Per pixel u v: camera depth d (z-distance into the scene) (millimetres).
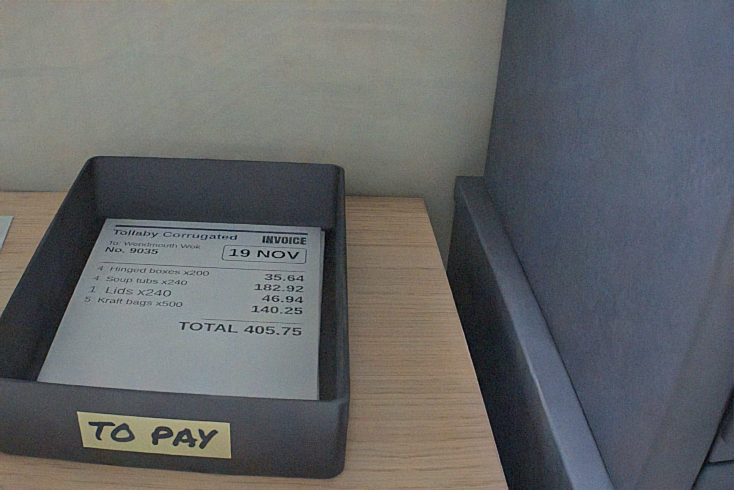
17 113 588
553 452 395
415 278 546
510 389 483
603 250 388
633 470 340
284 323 481
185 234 558
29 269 436
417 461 404
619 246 369
